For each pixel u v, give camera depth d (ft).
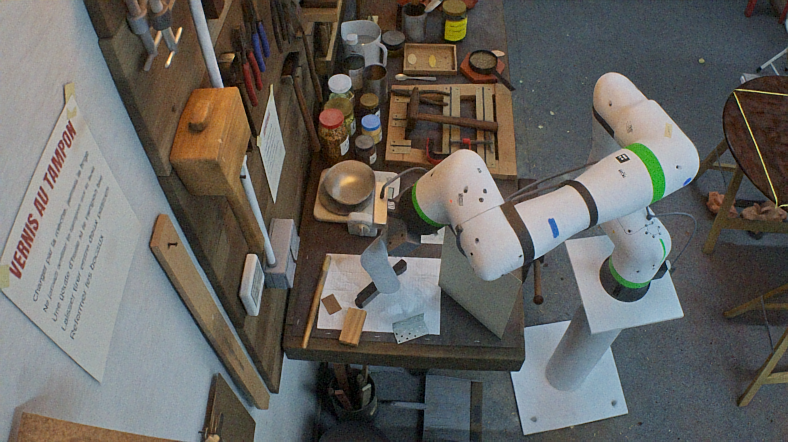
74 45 1.844
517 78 10.658
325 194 5.685
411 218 4.019
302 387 6.635
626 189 3.759
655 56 11.072
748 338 8.044
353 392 7.364
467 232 3.668
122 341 2.366
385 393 7.786
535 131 10.016
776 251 8.797
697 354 7.954
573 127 10.071
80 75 1.912
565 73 10.746
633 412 7.568
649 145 3.871
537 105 10.321
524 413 7.578
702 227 9.041
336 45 6.272
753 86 7.057
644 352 8.003
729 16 11.918
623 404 7.591
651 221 5.081
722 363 7.865
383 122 6.271
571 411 7.571
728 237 8.942
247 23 3.626
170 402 2.890
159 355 2.759
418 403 7.538
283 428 5.661
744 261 8.713
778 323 8.145
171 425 2.894
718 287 8.491
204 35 2.664
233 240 3.690
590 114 10.230
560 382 7.525
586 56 11.002
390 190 5.733
